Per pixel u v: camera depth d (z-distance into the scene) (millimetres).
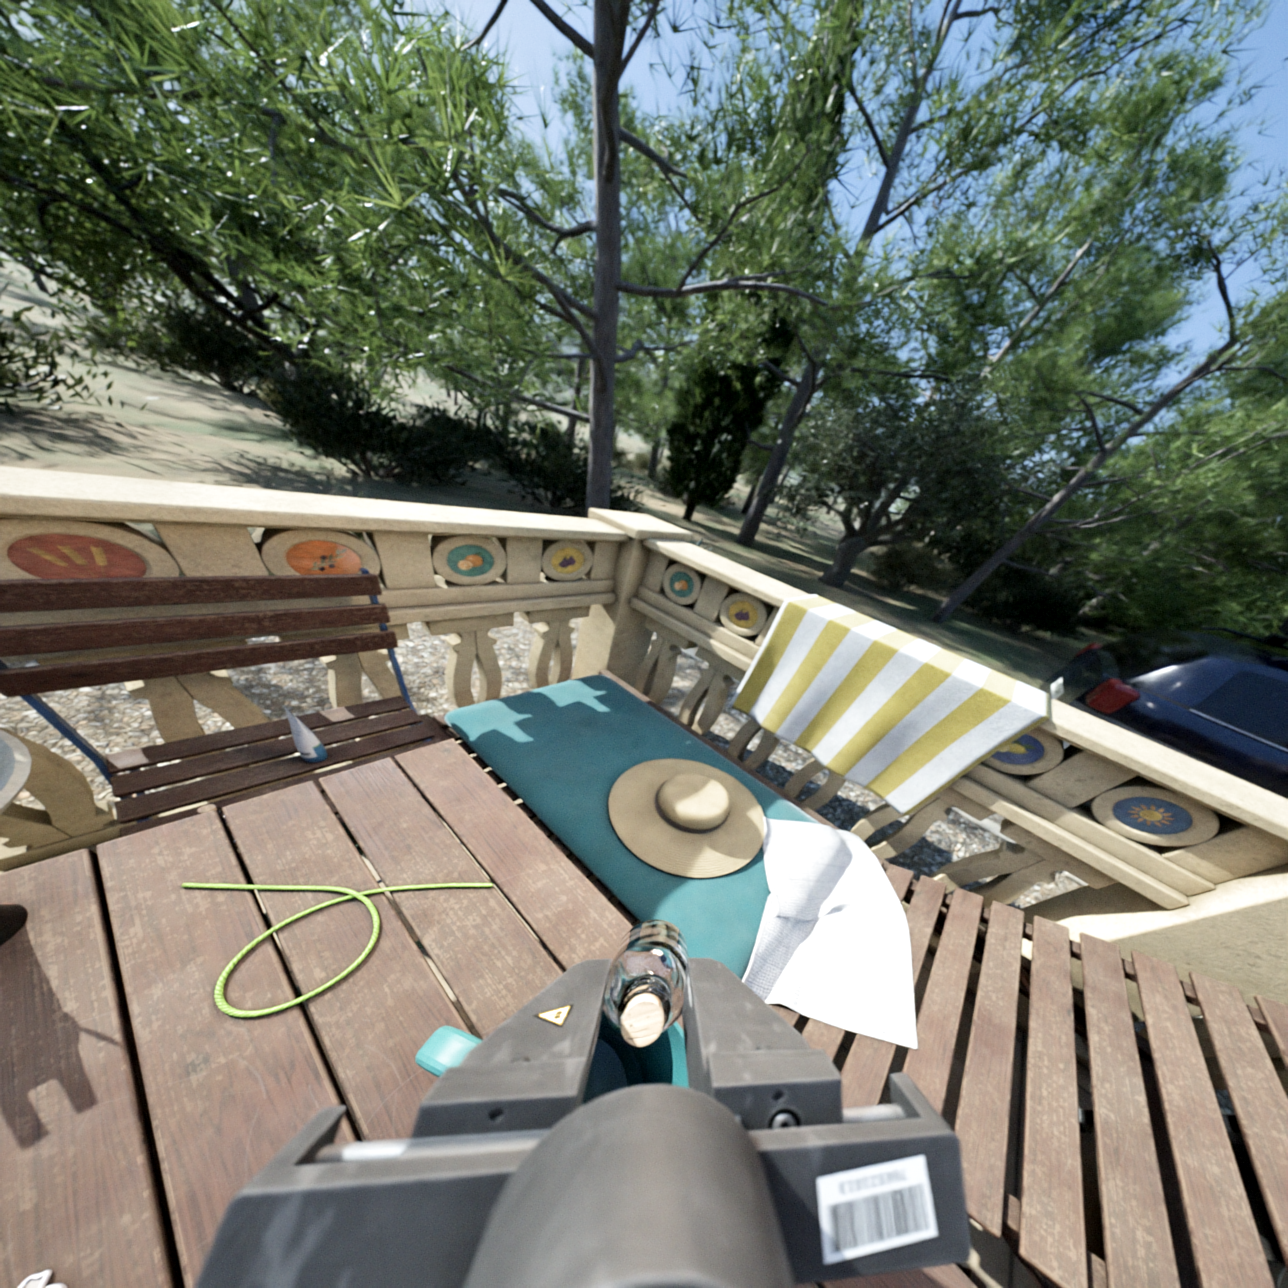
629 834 864
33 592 500
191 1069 270
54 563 557
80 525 547
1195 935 715
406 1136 269
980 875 1005
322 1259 72
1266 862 669
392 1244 74
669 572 1241
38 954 297
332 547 756
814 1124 98
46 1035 267
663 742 1177
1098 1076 563
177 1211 227
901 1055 903
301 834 415
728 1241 62
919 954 761
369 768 502
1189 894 740
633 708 1291
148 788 622
